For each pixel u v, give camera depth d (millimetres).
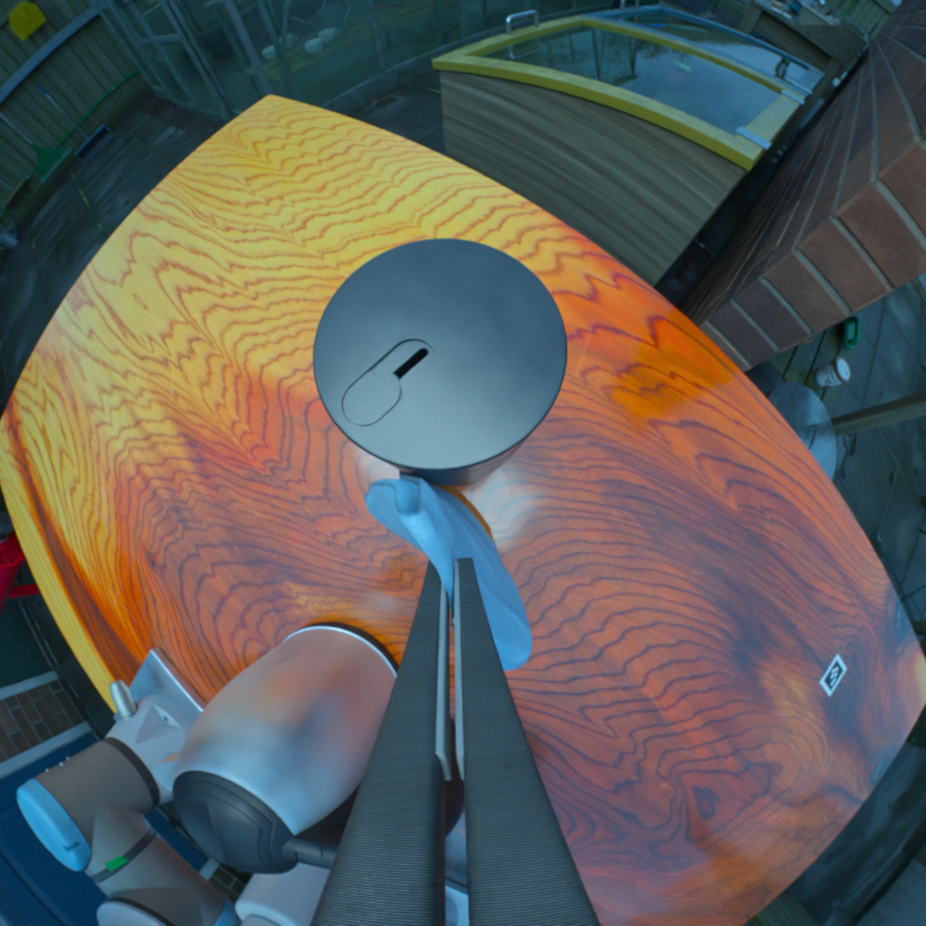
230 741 134
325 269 354
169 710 270
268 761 132
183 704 286
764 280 376
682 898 244
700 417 327
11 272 1372
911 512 1036
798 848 238
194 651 308
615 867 264
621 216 503
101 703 1012
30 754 589
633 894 253
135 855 119
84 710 1002
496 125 493
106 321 360
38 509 330
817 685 284
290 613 313
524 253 351
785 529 311
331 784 144
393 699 53
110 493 330
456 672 59
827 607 297
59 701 937
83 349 357
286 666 208
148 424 339
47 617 1061
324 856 105
